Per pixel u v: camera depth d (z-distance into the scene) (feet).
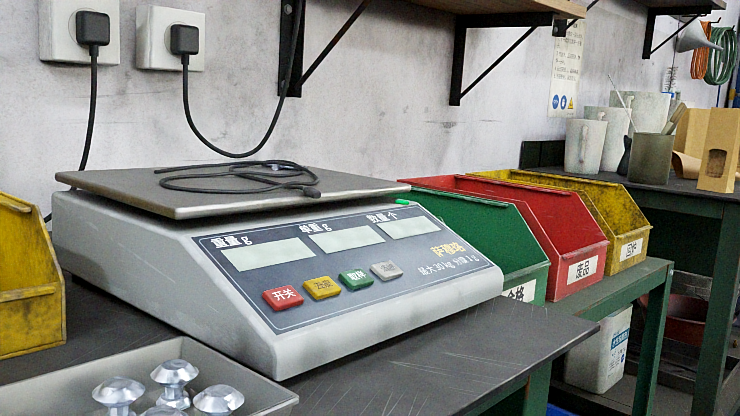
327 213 1.940
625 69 7.556
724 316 4.938
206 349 1.343
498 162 5.600
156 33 2.804
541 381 1.929
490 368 1.577
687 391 6.025
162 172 2.134
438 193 3.421
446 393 1.427
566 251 3.808
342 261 1.719
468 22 4.691
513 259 3.187
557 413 4.617
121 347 1.557
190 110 3.161
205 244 1.544
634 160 5.343
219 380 1.304
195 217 1.599
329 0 3.752
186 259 1.521
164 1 2.961
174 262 1.558
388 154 4.409
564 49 6.221
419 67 4.515
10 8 2.478
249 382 1.245
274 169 2.394
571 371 5.985
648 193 5.235
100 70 2.786
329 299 1.545
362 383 1.449
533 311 2.034
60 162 2.719
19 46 2.524
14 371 1.396
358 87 4.066
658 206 5.192
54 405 1.190
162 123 3.055
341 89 3.951
